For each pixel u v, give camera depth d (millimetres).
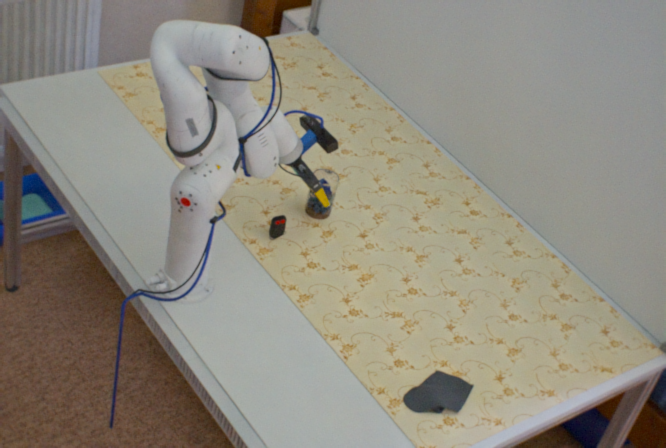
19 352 3072
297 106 3009
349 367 2286
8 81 3325
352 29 3197
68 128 2740
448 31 2865
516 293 2573
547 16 2575
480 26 2764
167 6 3685
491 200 2842
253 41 2115
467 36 2811
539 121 2678
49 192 3617
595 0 2448
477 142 2879
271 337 2314
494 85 2775
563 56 2565
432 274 2568
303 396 2204
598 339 2503
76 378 3039
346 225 2648
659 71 2355
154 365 3130
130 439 2914
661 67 2348
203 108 2104
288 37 3288
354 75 3192
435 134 3009
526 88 2687
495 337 2442
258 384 2206
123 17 3603
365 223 2668
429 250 2635
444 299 2508
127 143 2739
